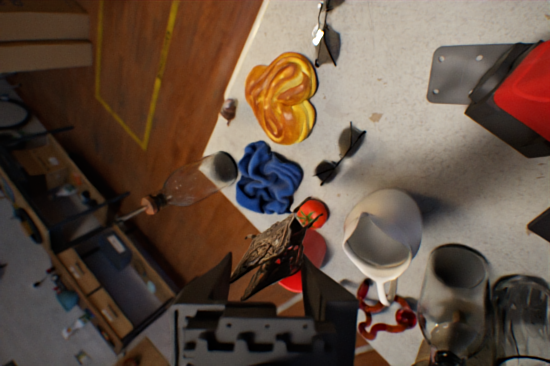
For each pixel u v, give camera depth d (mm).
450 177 392
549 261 360
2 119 3428
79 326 2401
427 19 337
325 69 433
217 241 2417
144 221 3114
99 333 2531
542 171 330
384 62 383
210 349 139
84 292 2344
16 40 1947
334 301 161
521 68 193
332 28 404
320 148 494
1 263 2536
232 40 1535
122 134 2635
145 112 2278
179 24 1705
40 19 1964
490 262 405
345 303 161
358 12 376
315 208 509
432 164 399
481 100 231
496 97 206
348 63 410
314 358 140
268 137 550
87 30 2272
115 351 2425
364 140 443
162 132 2250
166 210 2721
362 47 391
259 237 285
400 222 341
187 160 2205
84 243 2982
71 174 3002
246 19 1437
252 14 1407
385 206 355
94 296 2359
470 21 315
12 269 2548
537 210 347
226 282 210
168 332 2817
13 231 2743
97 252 2985
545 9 274
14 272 2542
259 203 585
